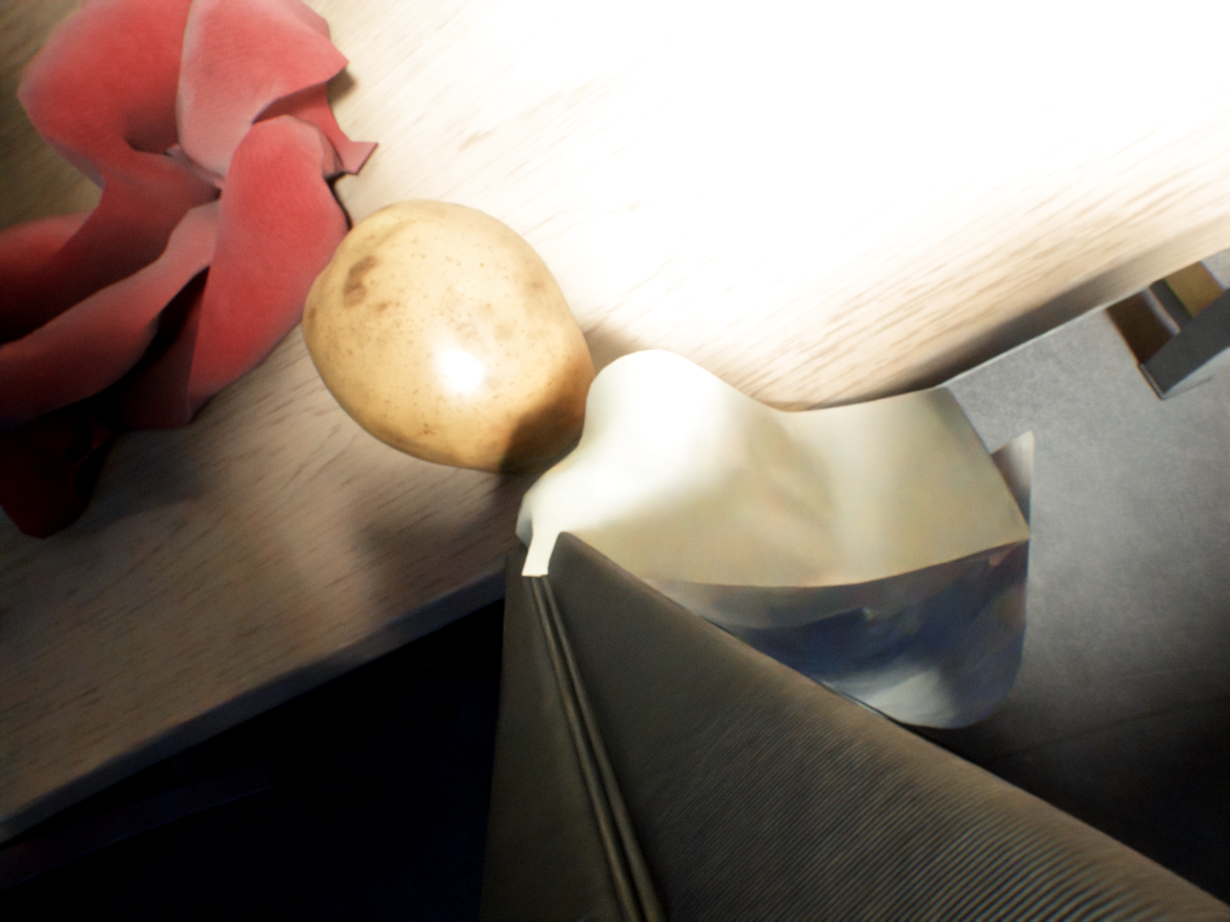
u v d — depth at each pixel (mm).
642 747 76
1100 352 953
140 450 320
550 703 93
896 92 213
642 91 247
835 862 54
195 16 251
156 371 321
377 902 1249
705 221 231
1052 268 190
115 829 1105
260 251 255
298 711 1377
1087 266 187
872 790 55
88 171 275
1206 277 770
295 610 272
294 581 274
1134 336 941
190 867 1420
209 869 1401
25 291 269
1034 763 913
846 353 207
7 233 271
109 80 273
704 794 67
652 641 84
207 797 1231
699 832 65
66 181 371
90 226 266
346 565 266
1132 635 894
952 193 203
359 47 305
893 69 215
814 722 63
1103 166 189
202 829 1424
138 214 277
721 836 63
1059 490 947
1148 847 864
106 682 306
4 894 1215
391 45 297
